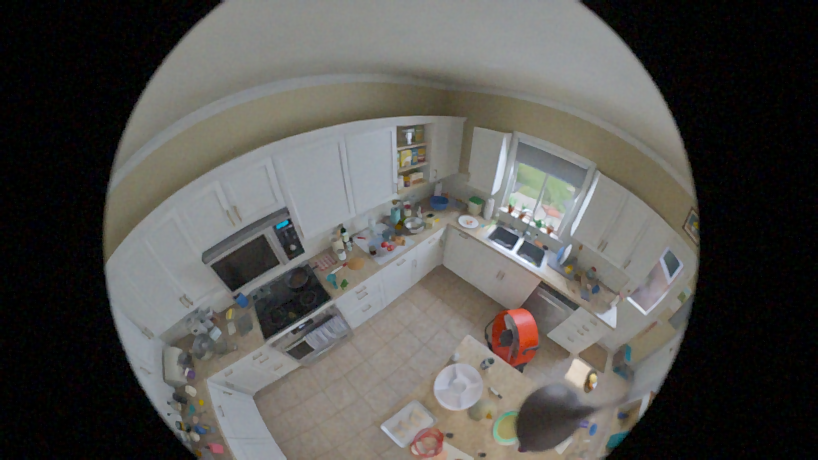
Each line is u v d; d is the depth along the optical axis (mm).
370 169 1565
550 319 1701
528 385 879
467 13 235
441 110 2157
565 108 1076
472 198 2495
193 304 794
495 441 610
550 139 1412
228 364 906
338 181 1407
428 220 2287
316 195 1329
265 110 924
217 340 1031
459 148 2327
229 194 827
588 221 1240
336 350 1966
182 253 664
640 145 548
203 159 741
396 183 1861
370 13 266
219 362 878
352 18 283
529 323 1429
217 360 872
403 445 666
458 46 535
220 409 603
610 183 906
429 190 2865
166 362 473
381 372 1785
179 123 429
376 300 2104
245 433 624
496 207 2363
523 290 1917
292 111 1080
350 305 1806
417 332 2180
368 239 2148
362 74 1210
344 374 1739
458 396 891
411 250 2101
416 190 2644
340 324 1632
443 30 385
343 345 2025
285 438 972
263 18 132
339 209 1548
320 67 800
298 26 247
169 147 459
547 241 1974
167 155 470
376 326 2247
